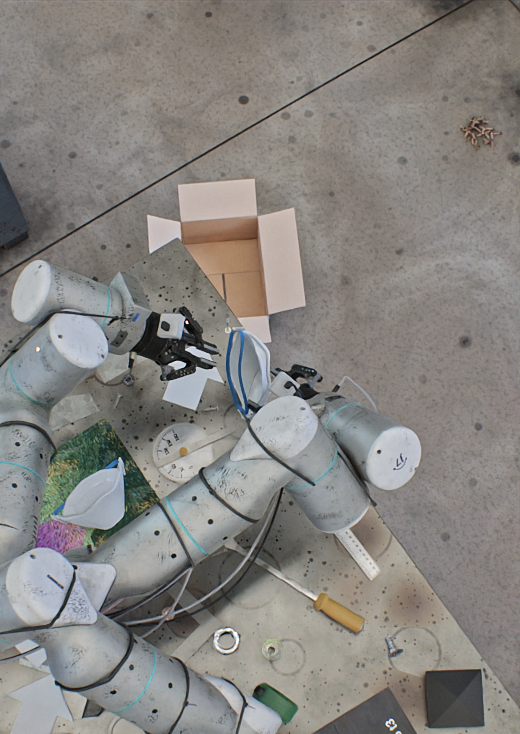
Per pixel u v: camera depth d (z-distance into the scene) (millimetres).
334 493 1460
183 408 2001
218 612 1880
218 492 1417
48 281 1498
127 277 1624
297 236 2833
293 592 1892
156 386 2014
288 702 1766
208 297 2073
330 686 1839
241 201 2884
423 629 1871
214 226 2938
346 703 1830
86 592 1407
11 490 1374
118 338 1590
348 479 1473
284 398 1452
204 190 2869
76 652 1274
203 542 1423
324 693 1835
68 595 1260
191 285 2081
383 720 1818
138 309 1568
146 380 2018
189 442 1976
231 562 1908
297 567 1906
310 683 1841
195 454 1969
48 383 1493
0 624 1250
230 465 1429
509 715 1823
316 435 1419
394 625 1874
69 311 1494
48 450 1473
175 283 2082
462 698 1795
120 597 1434
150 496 1944
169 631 1868
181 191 2866
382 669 1849
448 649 1860
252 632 1869
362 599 1888
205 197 2875
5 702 1825
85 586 1407
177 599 1463
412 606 1885
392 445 1473
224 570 1904
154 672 1338
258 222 2900
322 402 1595
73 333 1476
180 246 2108
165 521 1423
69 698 1829
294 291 2793
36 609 1223
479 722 1794
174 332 1581
